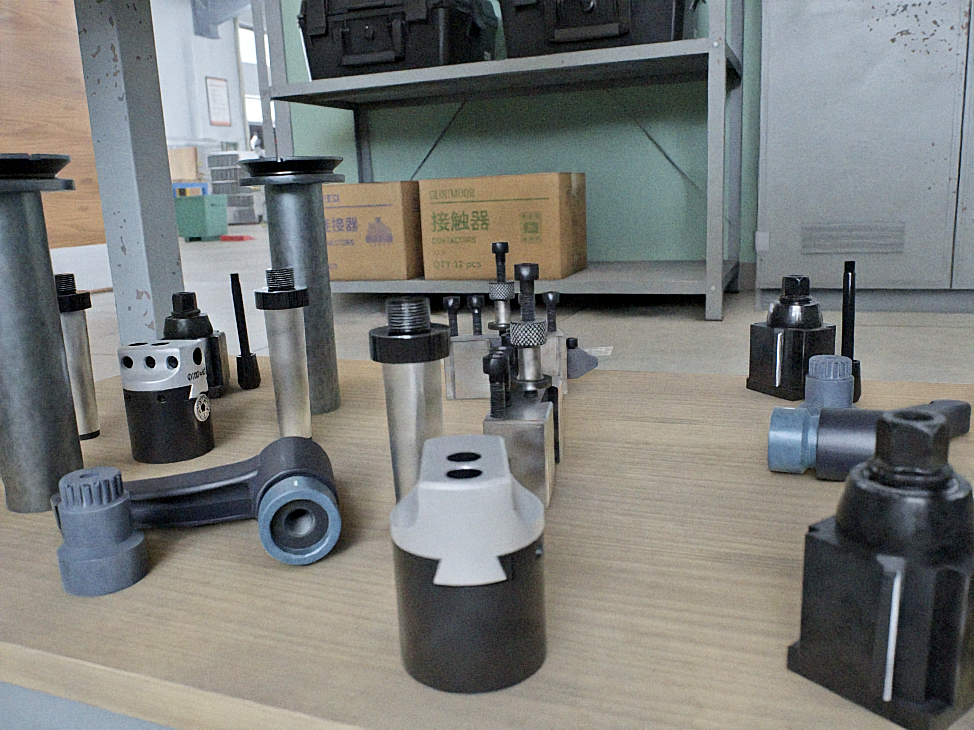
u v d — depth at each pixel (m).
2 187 0.371
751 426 0.509
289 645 0.283
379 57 2.228
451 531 0.238
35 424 0.409
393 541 0.256
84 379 0.538
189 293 0.641
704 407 0.557
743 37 2.317
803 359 0.553
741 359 1.559
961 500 0.221
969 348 1.561
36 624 0.304
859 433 0.389
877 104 1.885
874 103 1.887
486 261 2.201
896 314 1.971
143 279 0.794
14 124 2.929
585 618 0.292
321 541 0.344
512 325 0.418
